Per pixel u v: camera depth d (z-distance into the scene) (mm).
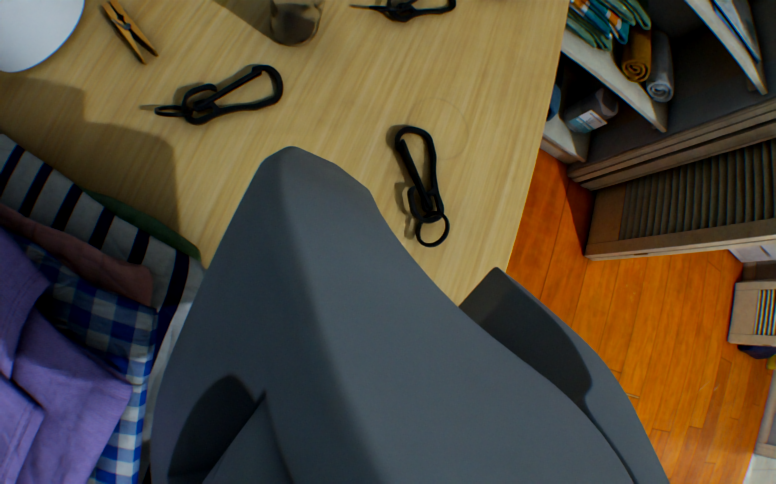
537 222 1413
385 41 306
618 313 1501
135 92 243
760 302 1650
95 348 150
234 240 60
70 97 226
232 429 64
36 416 120
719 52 860
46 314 145
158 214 241
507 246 318
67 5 203
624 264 1539
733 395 1798
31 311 128
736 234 836
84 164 227
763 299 1629
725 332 1791
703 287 1736
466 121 320
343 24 297
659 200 1169
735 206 877
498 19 347
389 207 291
